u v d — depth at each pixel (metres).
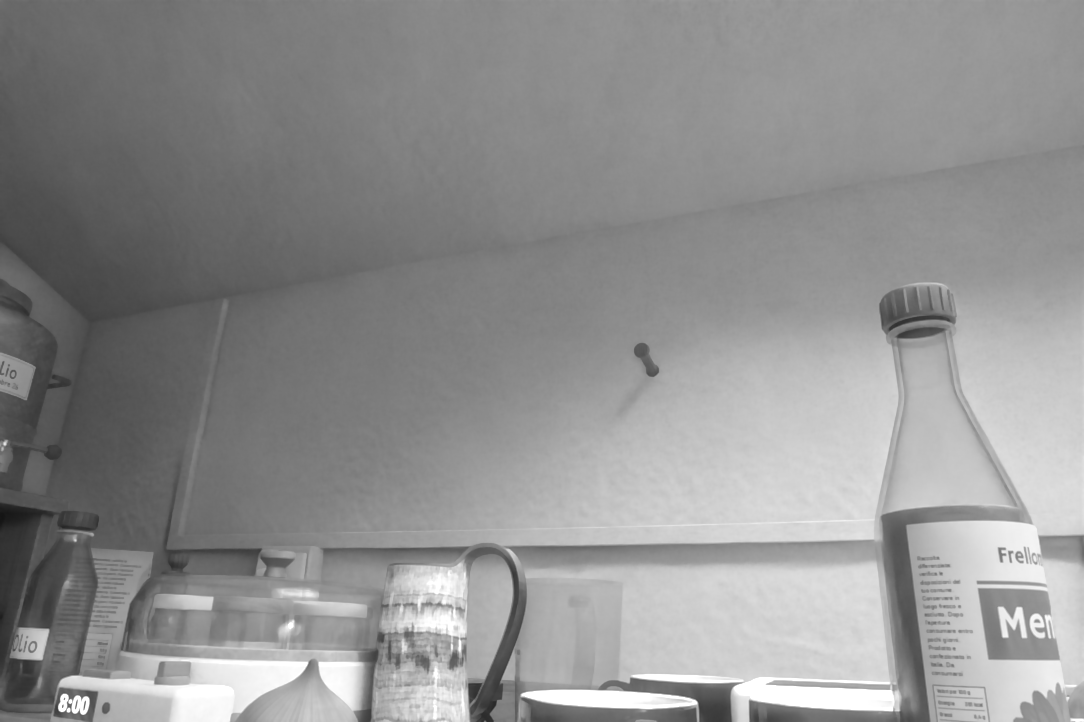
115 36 0.927
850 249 0.889
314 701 0.396
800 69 0.815
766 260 0.926
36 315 1.327
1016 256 0.812
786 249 0.921
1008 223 0.827
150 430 1.256
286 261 1.198
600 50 0.838
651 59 0.836
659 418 0.911
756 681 0.615
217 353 1.246
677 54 0.827
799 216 0.929
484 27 0.840
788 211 0.937
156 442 1.241
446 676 0.613
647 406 0.922
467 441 1.006
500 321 1.051
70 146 1.083
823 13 0.765
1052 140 0.826
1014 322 0.790
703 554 0.836
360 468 1.059
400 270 1.157
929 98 0.815
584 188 0.989
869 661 0.738
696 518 0.853
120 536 1.200
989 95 0.800
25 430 1.007
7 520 1.029
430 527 0.983
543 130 0.931
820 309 0.878
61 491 1.294
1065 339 0.765
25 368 1.002
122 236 1.218
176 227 1.179
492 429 0.997
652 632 0.829
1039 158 0.837
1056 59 0.758
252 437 1.160
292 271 1.214
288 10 0.863
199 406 1.207
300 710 0.389
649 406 0.921
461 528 0.965
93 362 1.380
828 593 0.773
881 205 0.892
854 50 0.789
